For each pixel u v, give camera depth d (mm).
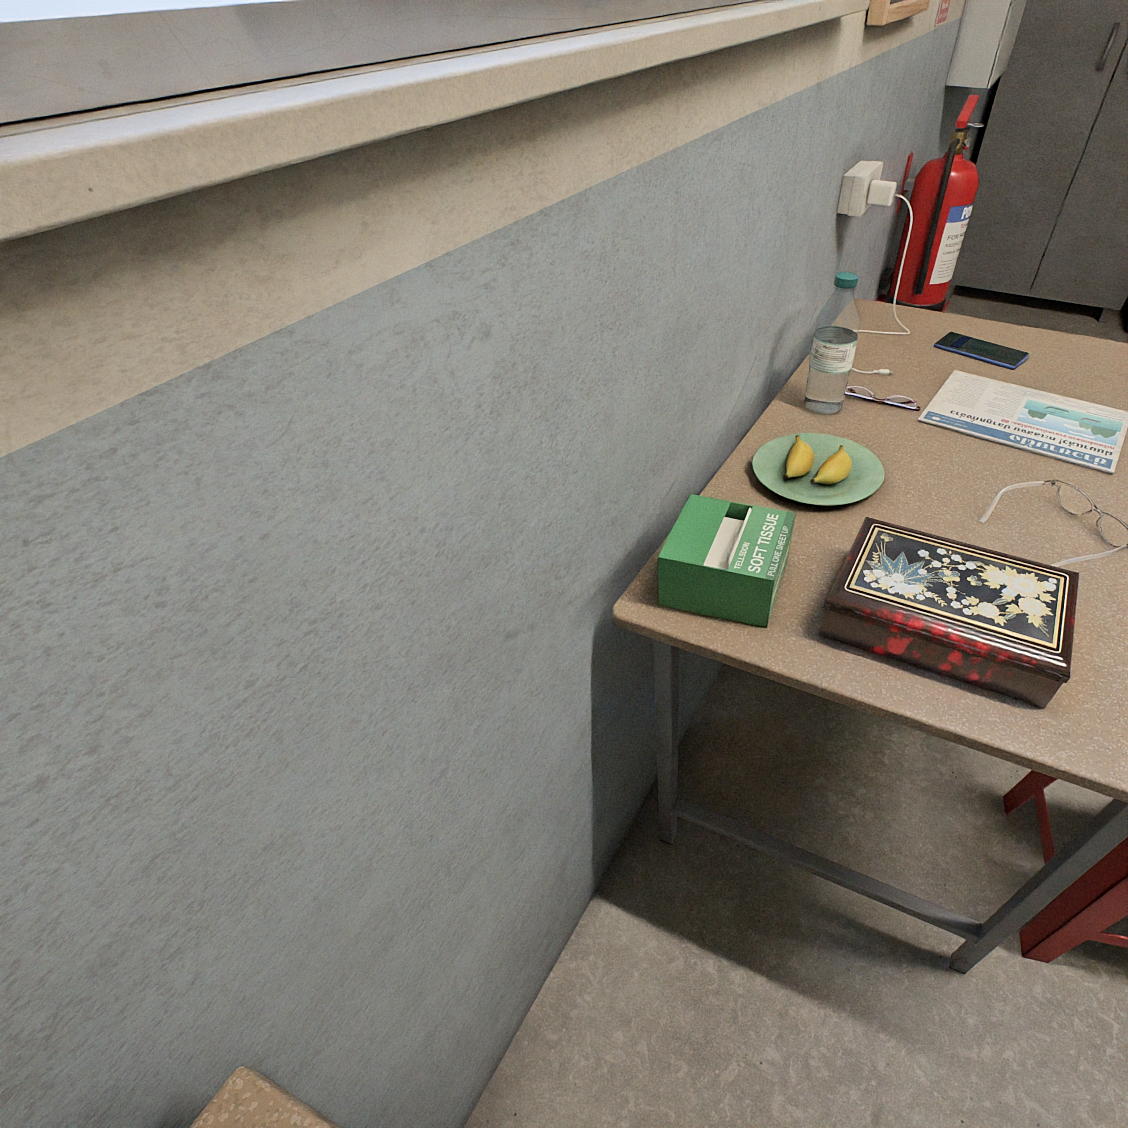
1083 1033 1084
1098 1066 1052
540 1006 1104
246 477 347
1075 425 1094
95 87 253
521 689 704
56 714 301
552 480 624
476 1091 991
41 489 268
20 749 292
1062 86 2585
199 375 309
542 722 779
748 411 1125
